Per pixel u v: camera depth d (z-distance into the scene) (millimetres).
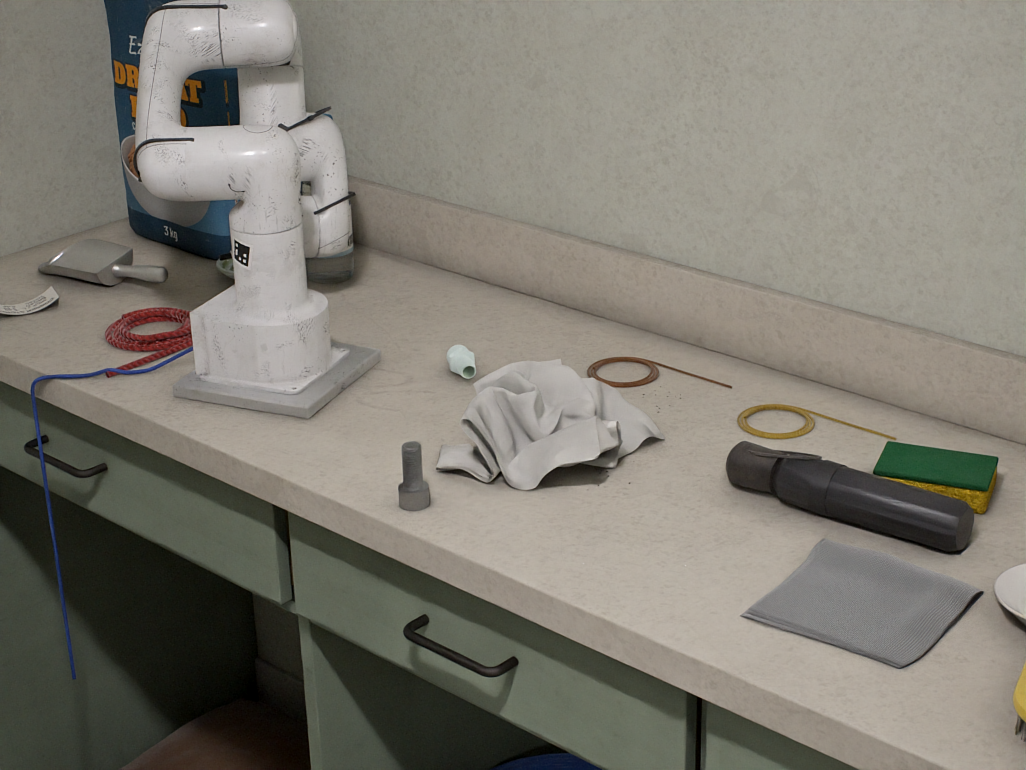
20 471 2271
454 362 2044
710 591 1602
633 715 1626
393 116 2374
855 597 1576
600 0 2072
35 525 2608
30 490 2585
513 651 1714
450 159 2327
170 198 1940
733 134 2004
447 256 2361
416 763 2181
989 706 1429
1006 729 1400
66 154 2508
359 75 2394
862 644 1507
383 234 2434
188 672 2916
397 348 2133
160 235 2483
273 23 2031
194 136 1921
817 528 1703
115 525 2720
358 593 1856
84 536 2681
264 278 1968
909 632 1520
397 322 2209
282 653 2980
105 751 2825
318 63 2442
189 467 1999
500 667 1699
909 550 1661
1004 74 1757
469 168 2308
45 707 2711
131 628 2799
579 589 1611
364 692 2072
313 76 2458
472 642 1752
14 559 2595
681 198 2085
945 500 1643
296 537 1900
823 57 1892
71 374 2073
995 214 1813
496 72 2221
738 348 2073
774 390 1996
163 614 2841
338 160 2159
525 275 2273
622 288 2166
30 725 2698
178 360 2117
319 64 2442
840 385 1990
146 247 2487
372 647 1870
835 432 1894
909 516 1650
